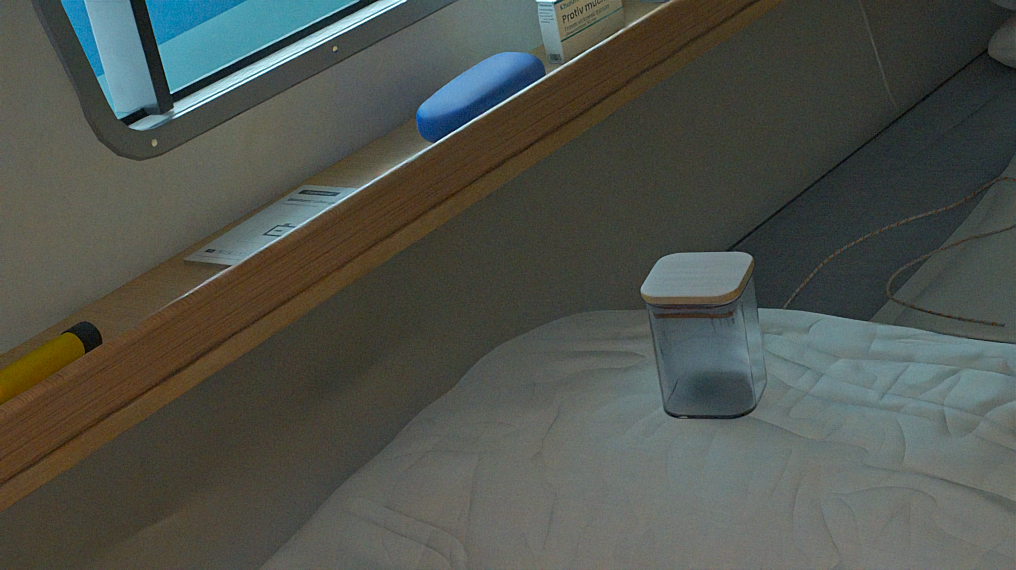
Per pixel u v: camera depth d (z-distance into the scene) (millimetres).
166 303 1477
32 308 1480
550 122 1657
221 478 1598
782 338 1434
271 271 1416
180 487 1567
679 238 2050
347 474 1697
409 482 1407
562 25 1813
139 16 1564
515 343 1555
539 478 1353
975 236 1882
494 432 1411
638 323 1511
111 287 1534
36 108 1491
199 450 1584
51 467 1277
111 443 1522
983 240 1877
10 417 1248
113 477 1521
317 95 1703
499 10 1877
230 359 1393
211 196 1612
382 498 1410
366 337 1724
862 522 1228
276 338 1651
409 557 1379
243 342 1402
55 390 1274
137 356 1325
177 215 1586
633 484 1313
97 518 1507
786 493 1260
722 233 2099
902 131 2208
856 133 2297
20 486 1259
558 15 1807
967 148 2114
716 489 1283
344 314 1708
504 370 1509
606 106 1717
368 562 1396
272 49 1703
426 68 1801
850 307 1824
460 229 1818
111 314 1477
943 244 1900
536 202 1895
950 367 1363
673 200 2047
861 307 1819
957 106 2240
